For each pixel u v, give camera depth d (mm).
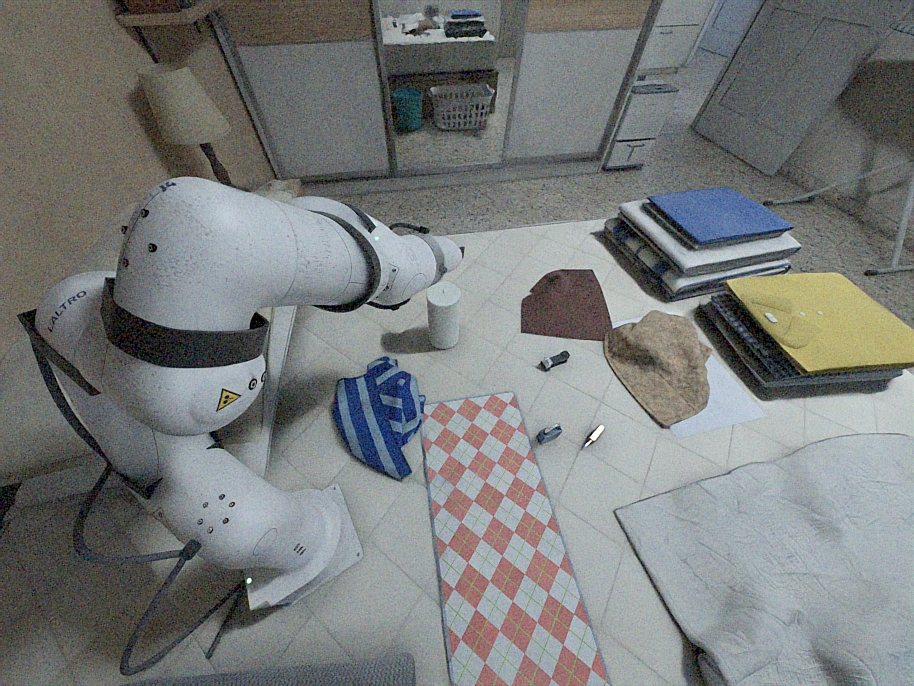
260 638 446
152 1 970
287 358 737
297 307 836
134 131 984
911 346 616
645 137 2296
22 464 406
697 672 423
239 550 290
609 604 466
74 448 413
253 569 434
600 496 554
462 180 2351
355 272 272
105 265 546
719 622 442
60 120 764
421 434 620
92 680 423
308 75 1769
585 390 681
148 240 161
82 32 853
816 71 2079
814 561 492
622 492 558
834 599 462
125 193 921
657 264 841
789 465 570
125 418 280
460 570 488
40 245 686
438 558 498
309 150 2064
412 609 464
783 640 407
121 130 936
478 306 833
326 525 461
